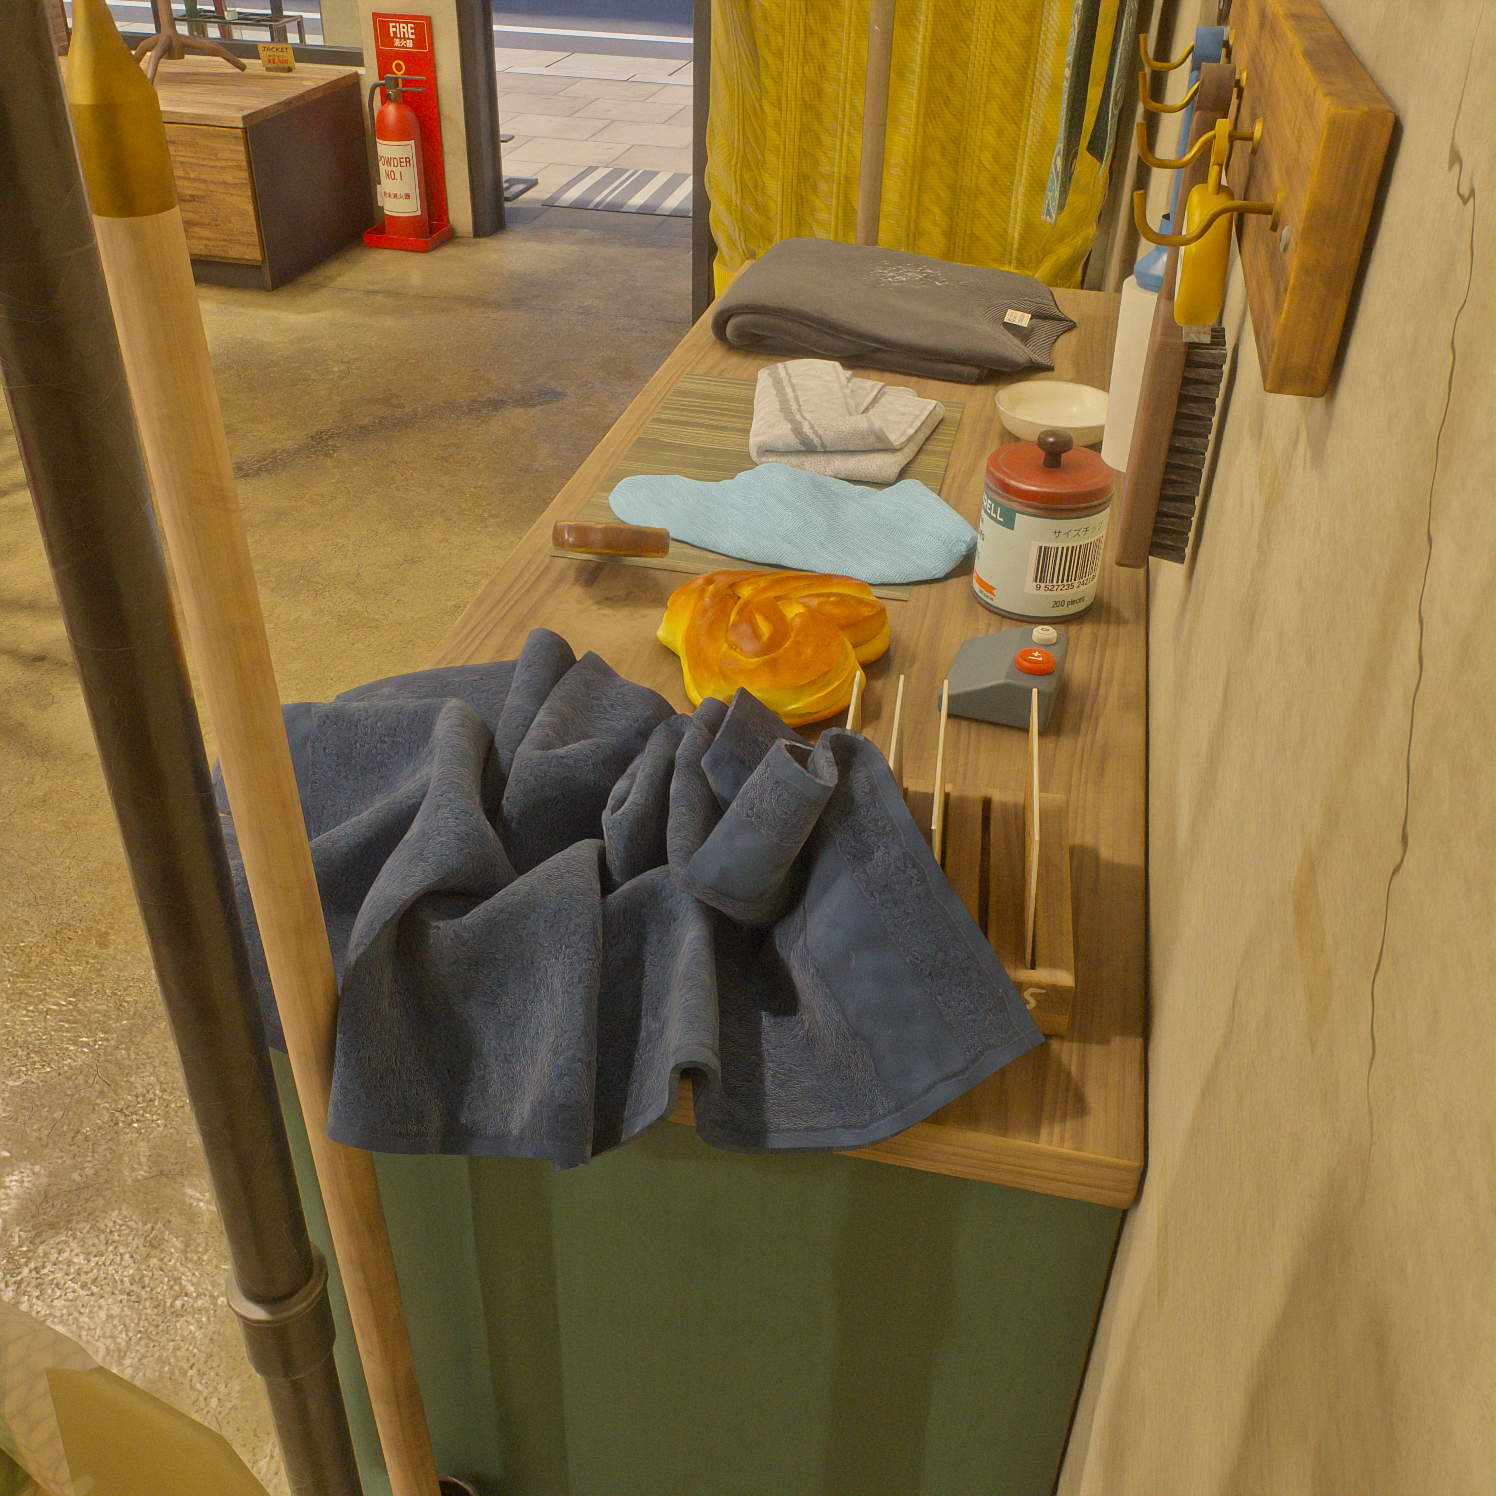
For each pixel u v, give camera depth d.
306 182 4.203
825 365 1.259
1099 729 0.858
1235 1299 0.394
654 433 1.205
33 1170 1.591
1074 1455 0.706
